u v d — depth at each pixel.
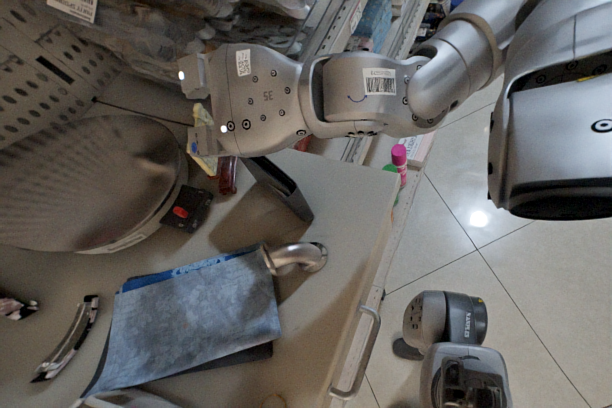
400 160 1.100
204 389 0.368
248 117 0.261
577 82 0.172
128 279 0.435
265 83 0.252
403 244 1.344
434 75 0.247
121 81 0.597
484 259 1.277
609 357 1.095
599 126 0.149
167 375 0.364
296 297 0.396
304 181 0.463
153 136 0.478
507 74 0.222
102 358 0.394
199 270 0.418
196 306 0.399
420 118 0.257
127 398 0.371
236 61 0.256
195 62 0.283
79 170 0.466
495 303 1.204
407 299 1.252
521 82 0.221
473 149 1.482
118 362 0.384
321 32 0.587
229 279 0.407
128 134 0.485
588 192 0.149
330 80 0.235
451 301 0.533
